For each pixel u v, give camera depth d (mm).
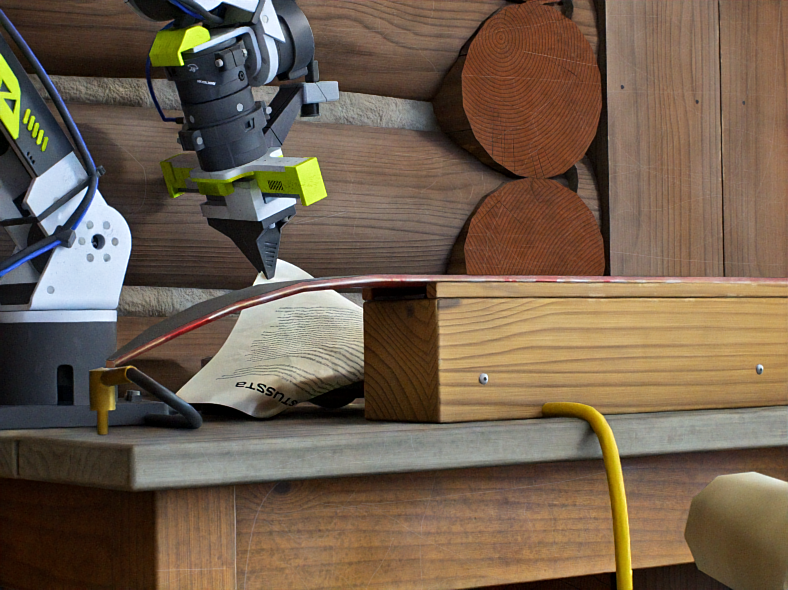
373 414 1406
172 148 1671
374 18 1794
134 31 1655
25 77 1407
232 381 1462
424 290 1436
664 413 1453
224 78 1521
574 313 1420
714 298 1508
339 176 1768
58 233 1410
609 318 1441
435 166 1842
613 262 1954
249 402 1444
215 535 1224
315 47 1764
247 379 1457
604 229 1958
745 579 438
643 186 1981
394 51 1815
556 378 1409
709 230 2036
